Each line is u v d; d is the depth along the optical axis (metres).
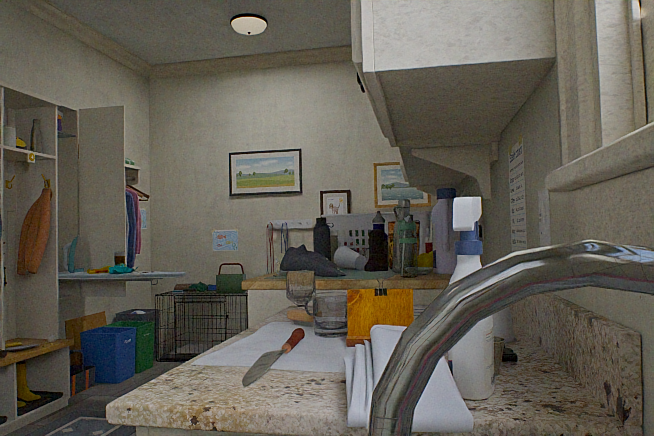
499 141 1.448
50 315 3.420
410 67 0.792
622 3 0.634
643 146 0.416
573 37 0.694
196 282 5.196
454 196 1.702
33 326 3.444
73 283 3.888
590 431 0.537
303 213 4.996
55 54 3.955
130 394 0.684
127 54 4.828
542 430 0.546
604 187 0.586
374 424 0.247
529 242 1.097
